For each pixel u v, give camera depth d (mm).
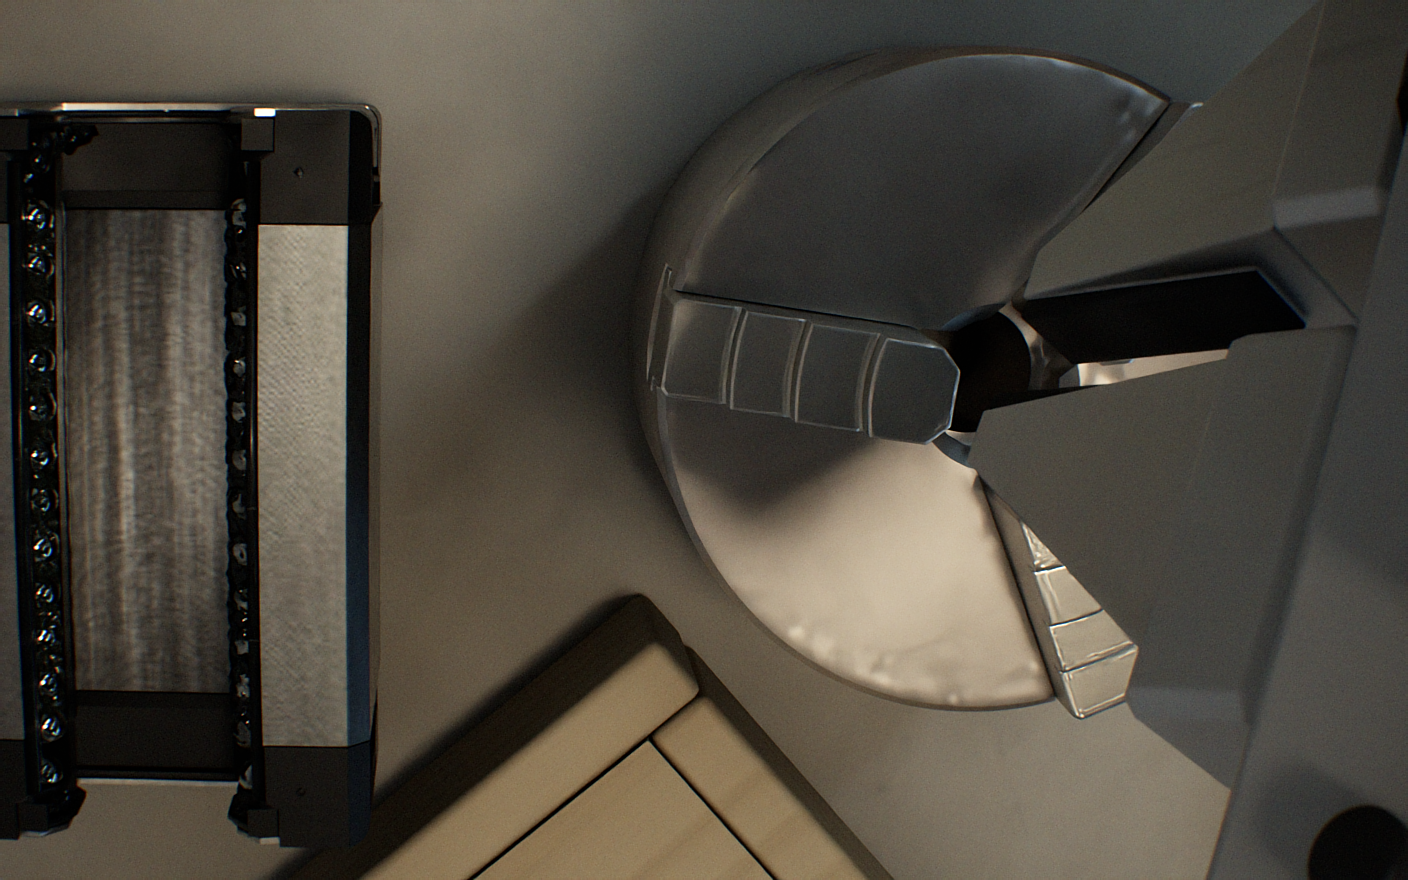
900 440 287
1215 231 162
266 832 316
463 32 342
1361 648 117
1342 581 121
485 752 346
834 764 373
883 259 301
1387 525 121
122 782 339
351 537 309
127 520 330
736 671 368
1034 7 352
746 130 320
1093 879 383
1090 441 161
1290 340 145
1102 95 300
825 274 301
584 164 349
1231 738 137
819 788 374
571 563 361
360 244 302
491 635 362
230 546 311
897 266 301
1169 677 137
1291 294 163
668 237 324
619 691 333
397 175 346
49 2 333
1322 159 152
